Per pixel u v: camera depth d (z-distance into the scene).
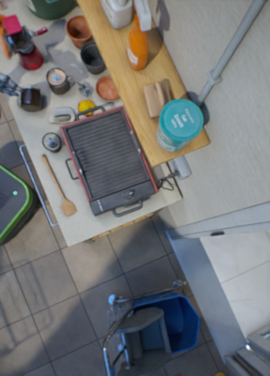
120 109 1.413
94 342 2.186
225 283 2.318
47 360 2.145
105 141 1.400
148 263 2.287
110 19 0.958
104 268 2.255
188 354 2.231
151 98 0.933
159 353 1.721
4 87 1.162
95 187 1.366
